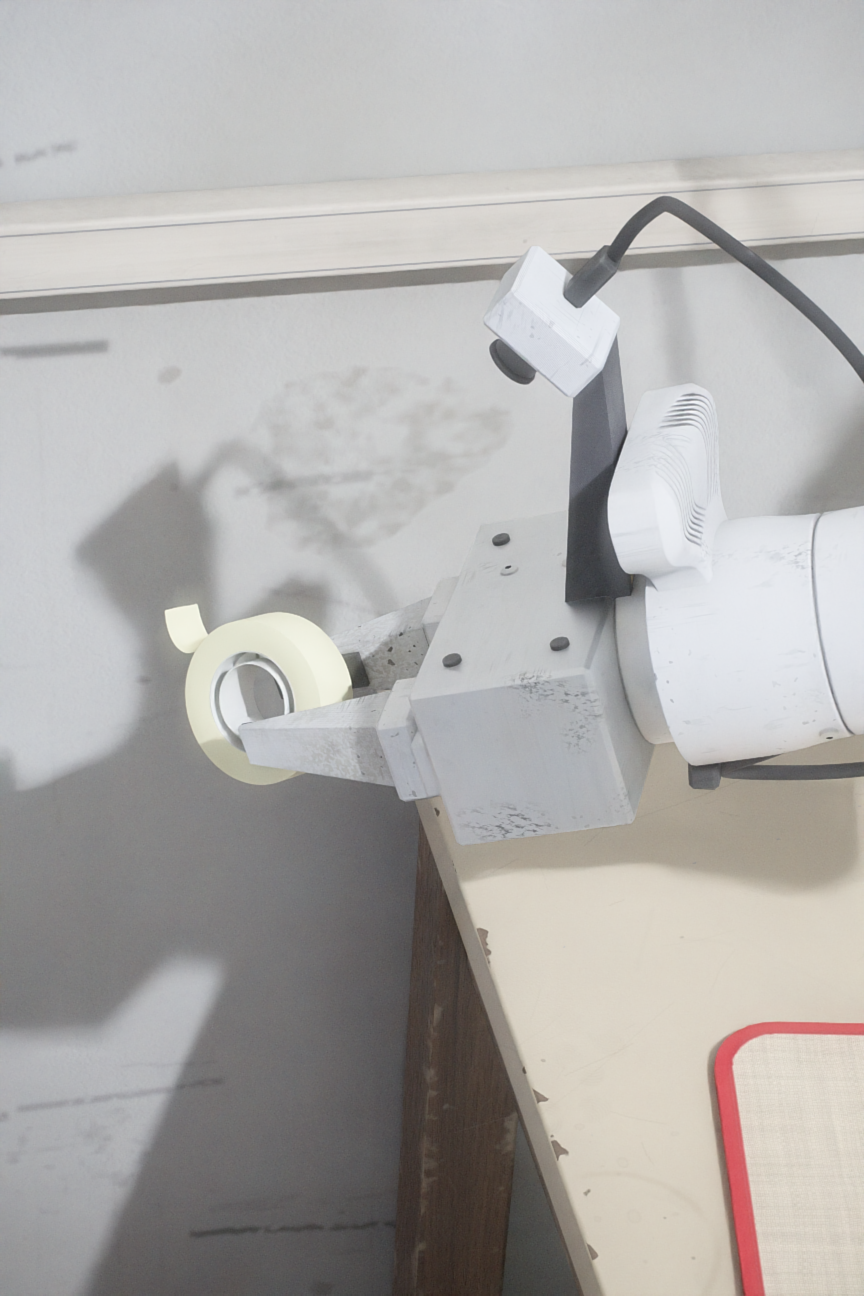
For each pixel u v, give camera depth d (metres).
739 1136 0.972
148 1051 1.318
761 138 1.102
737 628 0.869
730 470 1.194
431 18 1.041
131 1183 1.367
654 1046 1.012
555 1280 1.480
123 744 1.208
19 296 1.048
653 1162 0.967
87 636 1.170
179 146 1.049
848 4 1.076
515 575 0.927
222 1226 1.399
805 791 1.129
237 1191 1.387
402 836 1.274
